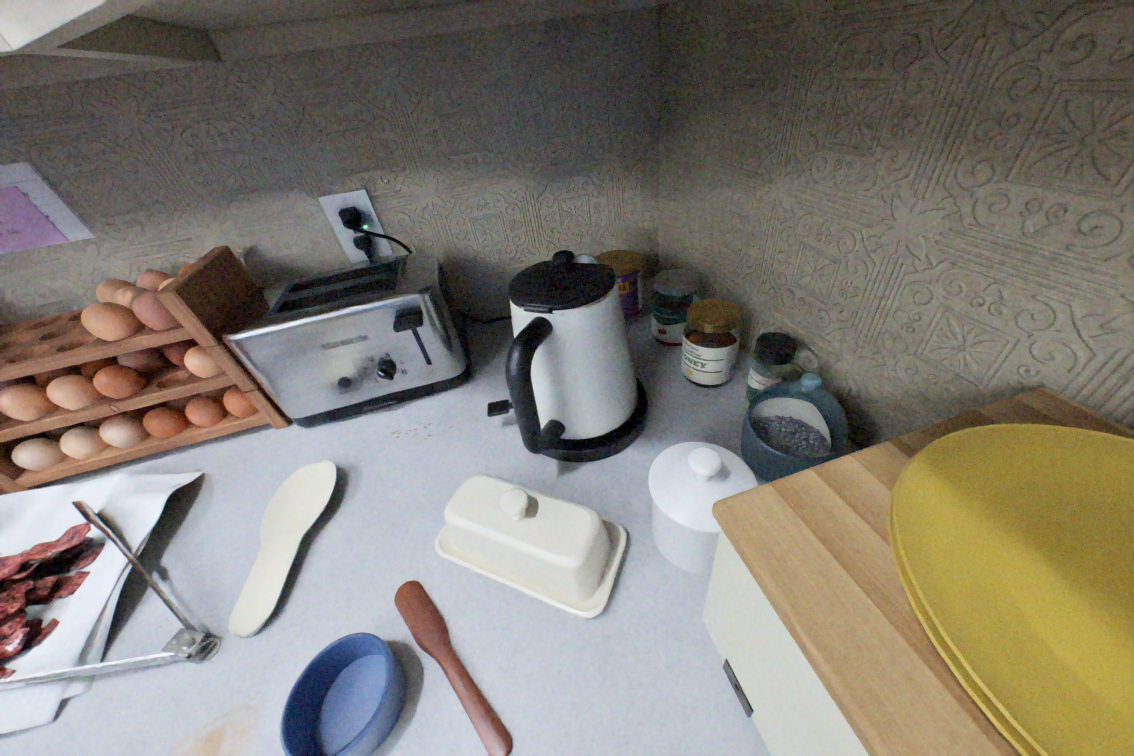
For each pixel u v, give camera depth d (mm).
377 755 299
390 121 583
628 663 327
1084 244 248
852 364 441
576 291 399
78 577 420
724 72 506
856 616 179
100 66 469
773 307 540
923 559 172
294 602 398
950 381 347
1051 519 186
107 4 190
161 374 563
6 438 506
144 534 448
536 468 495
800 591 190
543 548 348
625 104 659
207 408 576
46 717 339
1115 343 247
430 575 403
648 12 597
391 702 302
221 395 616
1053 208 256
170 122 518
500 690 322
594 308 401
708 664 320
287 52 507
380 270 618
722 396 556
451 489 484
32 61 453
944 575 168
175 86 501
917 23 298
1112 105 223
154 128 517
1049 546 177
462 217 688
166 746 318
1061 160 247
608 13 584
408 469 517
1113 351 248
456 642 353
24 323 563
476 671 334
